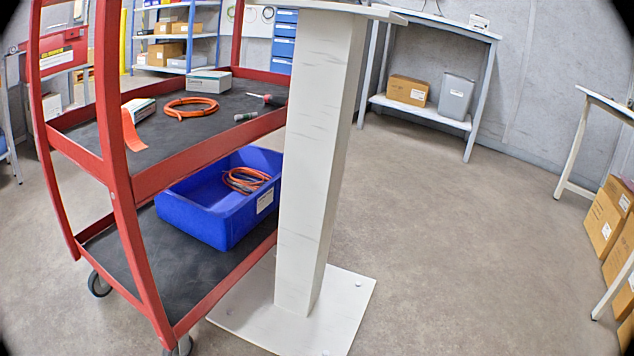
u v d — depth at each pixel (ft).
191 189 3.285
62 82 5.778
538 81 6.481
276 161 3.514
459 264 3.639
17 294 2.041
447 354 2.487
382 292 3.164
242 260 2.567
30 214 3.167
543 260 3.785
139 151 1.679
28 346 1.628
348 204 4.557
